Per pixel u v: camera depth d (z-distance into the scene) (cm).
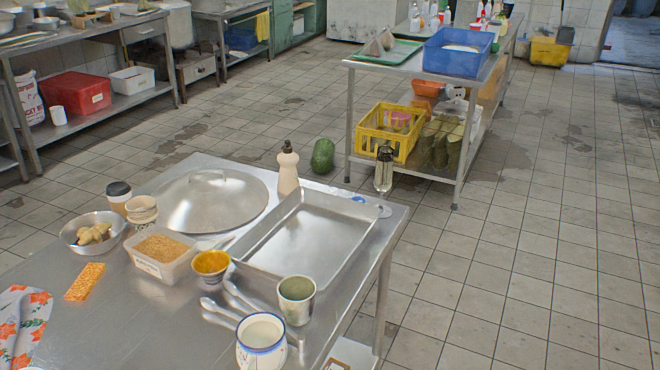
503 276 245.6
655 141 390.8
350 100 292.6
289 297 108.7
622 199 312.7
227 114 415.3
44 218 278.1
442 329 214.3
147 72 404.9
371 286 236.7
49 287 114.6
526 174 337.9
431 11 388.7
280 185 150.8
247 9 483.0
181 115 410.8
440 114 320.5
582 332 214.9
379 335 170.8
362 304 226.1
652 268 254.1
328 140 342.0
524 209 299.5
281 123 402.0
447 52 256.7
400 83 496.3
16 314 103.8
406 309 224.1
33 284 115.3
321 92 467.6
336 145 369.3
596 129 408.5
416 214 291.6
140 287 115.4
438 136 294.3
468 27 342.0
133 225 127.8
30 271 119.2
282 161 146.0
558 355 203.7
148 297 112.6
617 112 443.1
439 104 338.7
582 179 333.9
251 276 119.7
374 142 320.6
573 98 471.7
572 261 257.3
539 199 310.0
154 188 153.9
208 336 103.2
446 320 218.9
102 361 97.1
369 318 218.7
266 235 134.0
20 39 294.3
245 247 126.8
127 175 322.3
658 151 375.1
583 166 350.4
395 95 465.9
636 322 220.9
